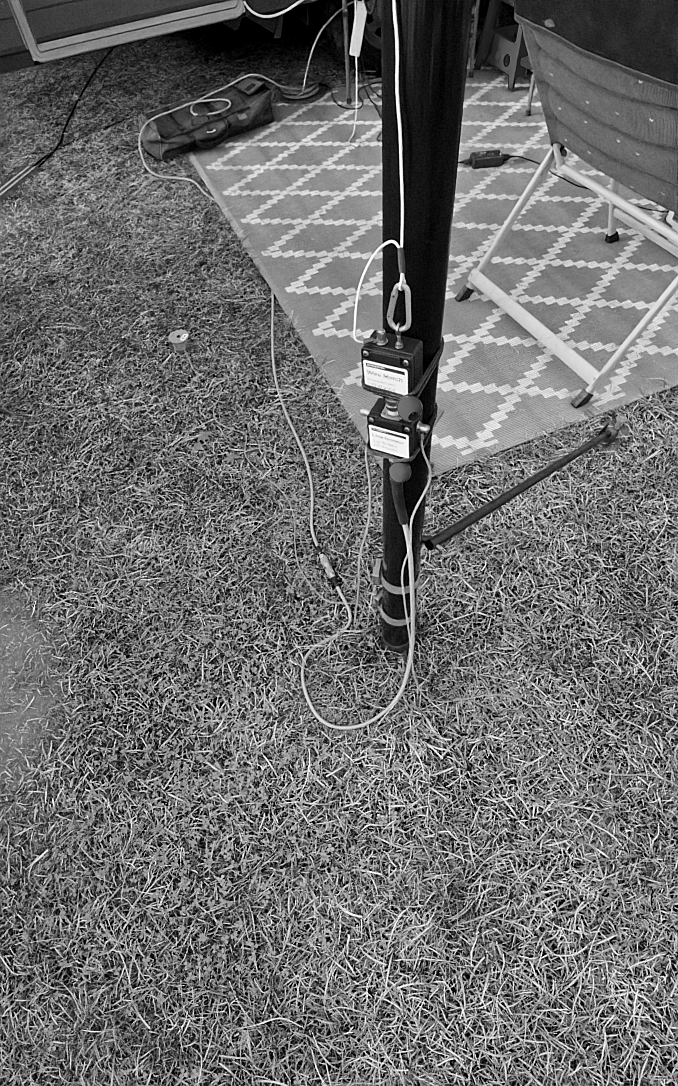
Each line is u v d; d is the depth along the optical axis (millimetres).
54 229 2397
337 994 1018
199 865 1144
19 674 1376
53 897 1126
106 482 1657
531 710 1265
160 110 2674
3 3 2238
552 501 1536
